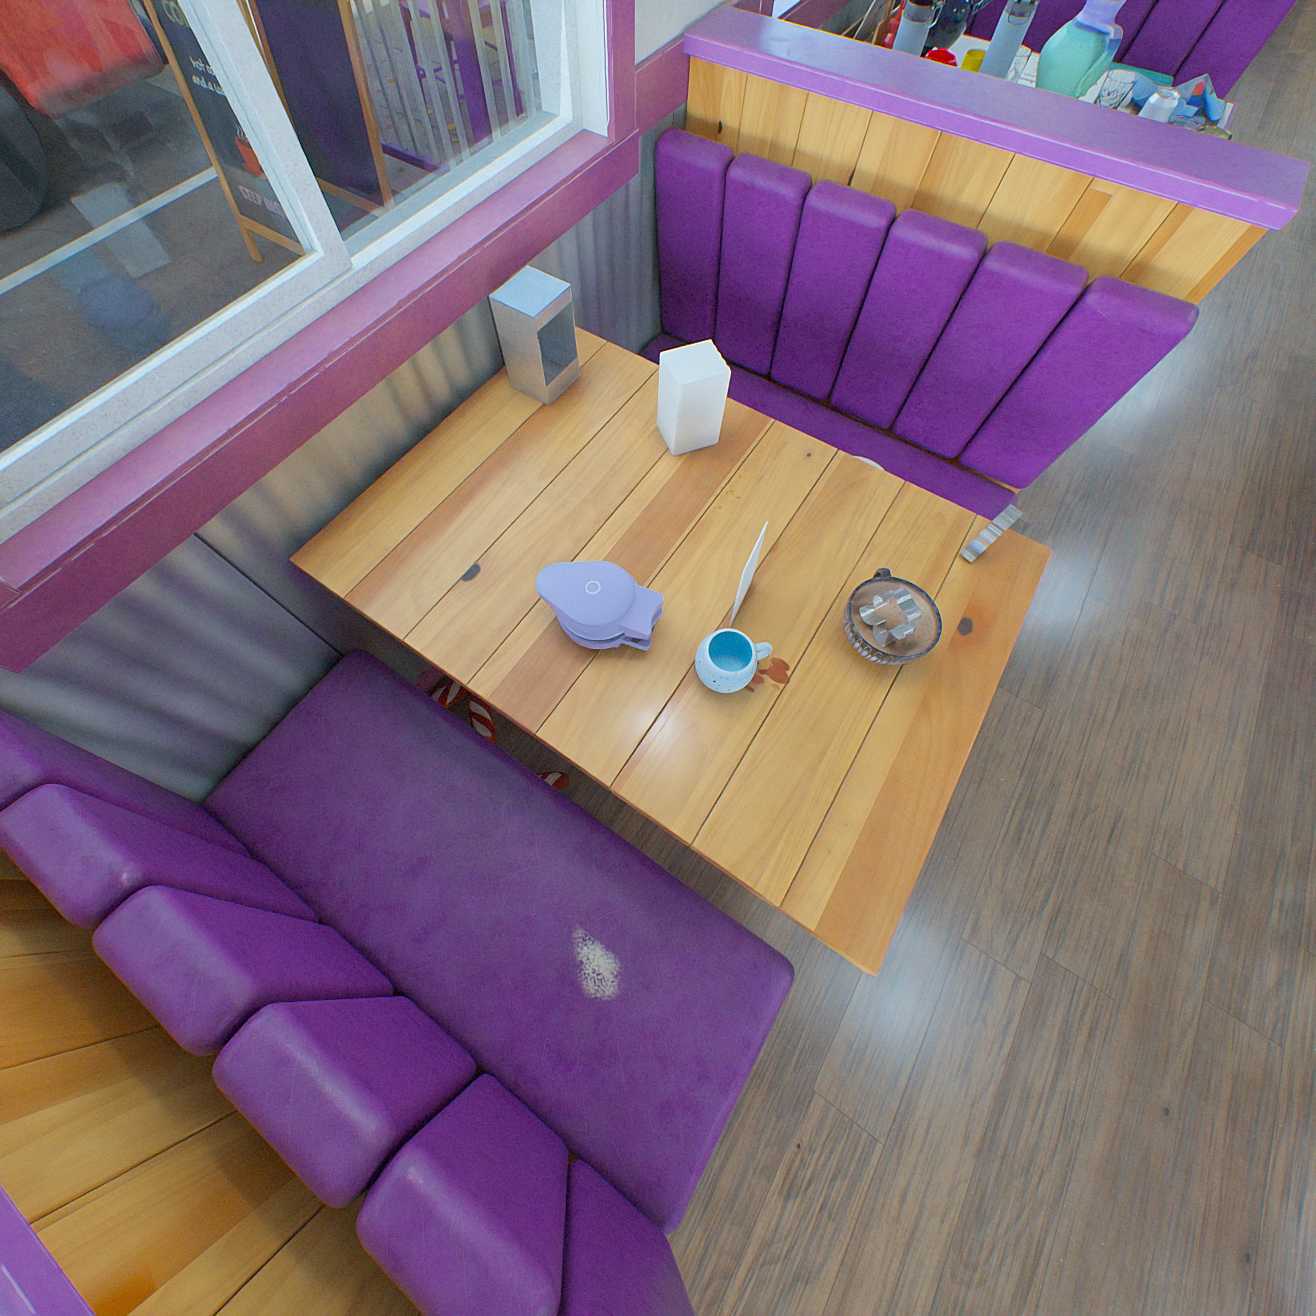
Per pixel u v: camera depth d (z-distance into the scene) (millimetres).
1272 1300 1097
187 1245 459
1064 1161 1187
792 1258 1122
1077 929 1377
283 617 1046
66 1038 552
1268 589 1798
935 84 1024
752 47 1091
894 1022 1294
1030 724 1604
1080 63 1481
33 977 589
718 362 936
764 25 1135
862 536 982
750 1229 1141
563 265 1200
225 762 1102
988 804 1507
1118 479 1996
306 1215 557
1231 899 1406
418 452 1067
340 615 1164
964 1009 1305
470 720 1583
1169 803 1508
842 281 1202
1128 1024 1292
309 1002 590
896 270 1118
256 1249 494
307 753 1108
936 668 873
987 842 1465
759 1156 1191
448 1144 523
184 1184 502
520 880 1008
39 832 575
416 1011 874
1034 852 1454
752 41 1103
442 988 936
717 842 762
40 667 738
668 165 1212
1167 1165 1184
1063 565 1839
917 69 1050
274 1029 507
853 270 1168
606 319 1434
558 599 824
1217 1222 1146
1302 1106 1227
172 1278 431
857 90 1041
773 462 1056
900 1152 1194
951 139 1036
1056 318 1027
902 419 1415
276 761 1101
